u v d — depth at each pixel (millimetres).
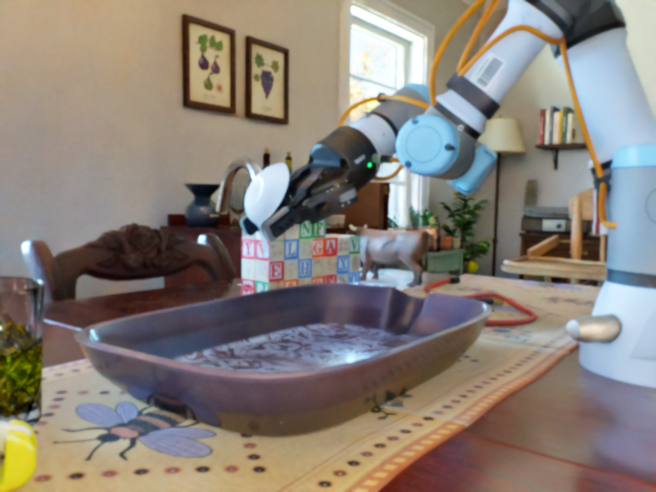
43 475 319
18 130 1876
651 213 511
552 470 340
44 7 1918
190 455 347
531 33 584
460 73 609
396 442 369
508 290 1035
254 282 885
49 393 450
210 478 319
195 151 2443
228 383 330
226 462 339
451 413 422
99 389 462
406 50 3961
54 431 378
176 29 2330
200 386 340
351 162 673
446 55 4166
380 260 1079
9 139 1857
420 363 434
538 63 4334
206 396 343
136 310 789
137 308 804
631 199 524
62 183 2001
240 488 309
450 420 408
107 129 2121
